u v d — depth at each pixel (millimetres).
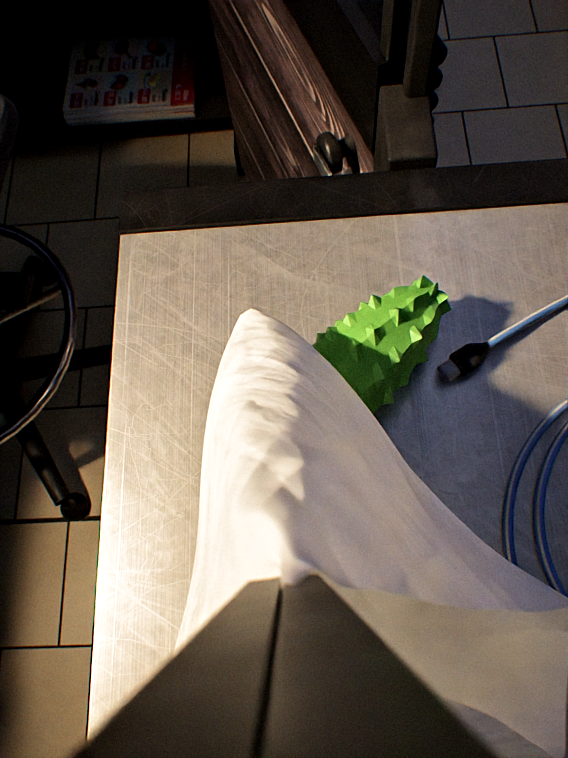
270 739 54
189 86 1382
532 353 379
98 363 1227
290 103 769
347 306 399
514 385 373
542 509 342
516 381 374
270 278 411
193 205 431
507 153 1418
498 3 1578
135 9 1398
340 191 426
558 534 342
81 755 55
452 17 1573
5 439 977
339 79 550
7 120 794
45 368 1204
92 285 1380
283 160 937
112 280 1380
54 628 1136
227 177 1453
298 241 419
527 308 390
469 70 1510
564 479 352
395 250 411
